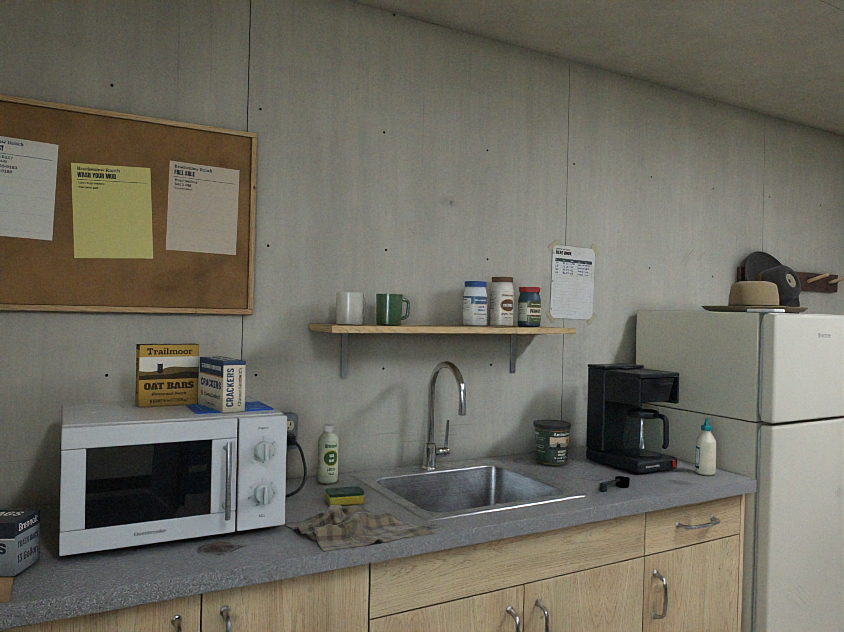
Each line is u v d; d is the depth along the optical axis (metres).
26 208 1.626
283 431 1.504
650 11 2.074
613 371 2.213
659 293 2.759
